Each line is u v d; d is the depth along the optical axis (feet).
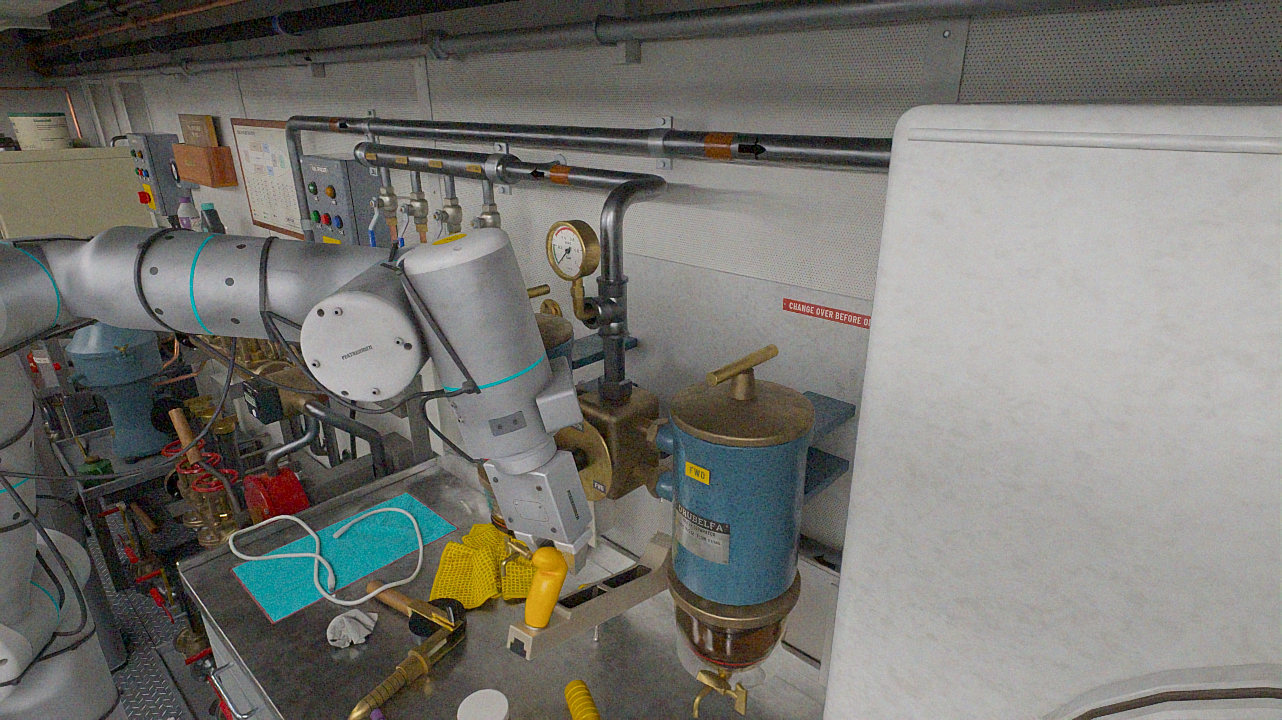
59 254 2.220
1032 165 0.878
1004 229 0.921
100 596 6.864
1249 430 0.803
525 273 4.162
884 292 1.062
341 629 3.720
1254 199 0.745
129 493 10.018
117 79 9.067
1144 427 0.874
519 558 4.274
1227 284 0.780
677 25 2.679
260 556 4.400
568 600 2.493
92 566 6.772
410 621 3.725
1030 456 0.979
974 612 1.106
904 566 1.171
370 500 5.009
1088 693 1.009
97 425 9.365
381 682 3.455
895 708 1.268
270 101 5.989
